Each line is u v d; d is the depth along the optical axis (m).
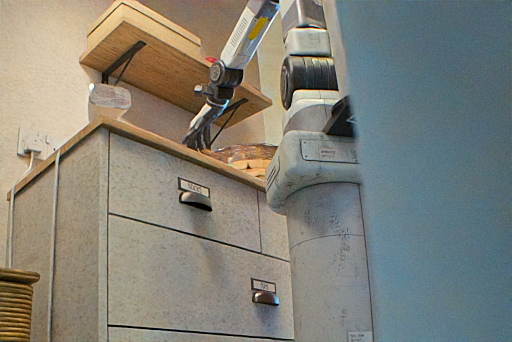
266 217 1.132
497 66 0.065
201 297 0.952
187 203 0.950
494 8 0.065
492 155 0.067
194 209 0.963
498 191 0.067
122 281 0.823
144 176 0.878
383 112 0.082
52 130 1.256
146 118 1.504
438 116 0.074
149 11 1.264
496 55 0.065
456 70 0.071
